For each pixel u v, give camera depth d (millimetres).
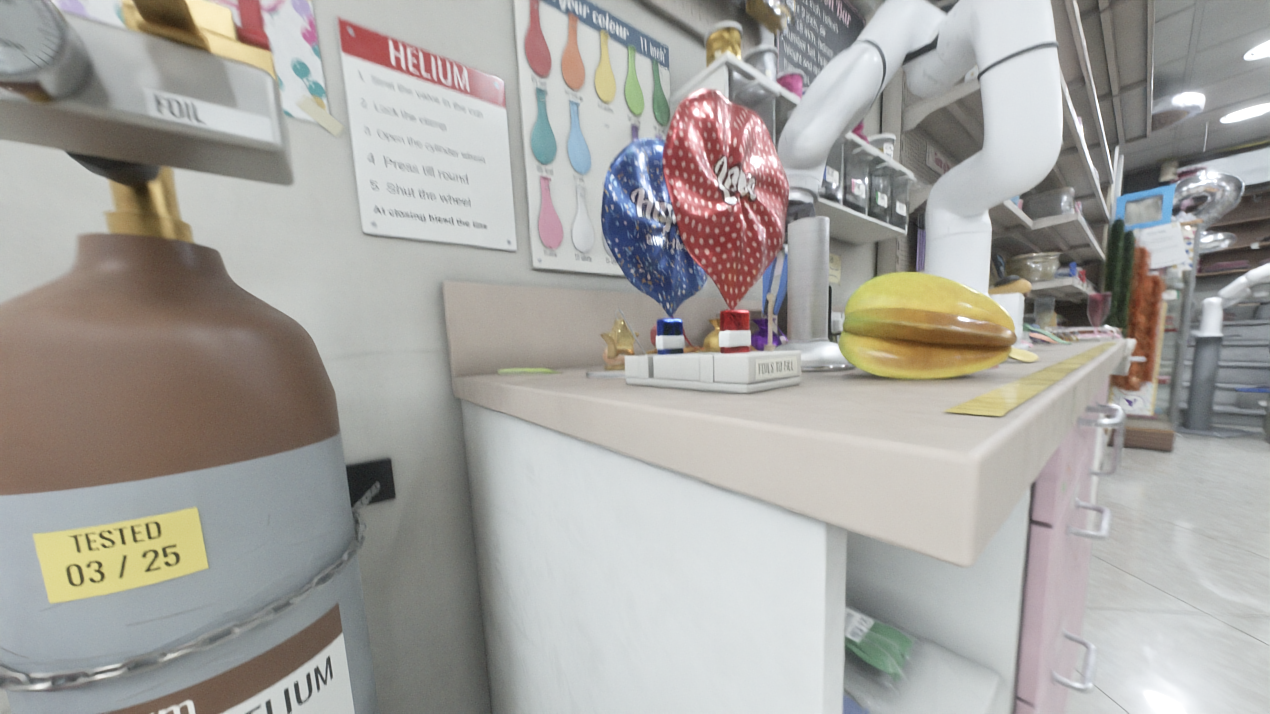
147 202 291
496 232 602
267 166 253
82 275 261
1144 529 1725
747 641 173
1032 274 1829
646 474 222
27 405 223
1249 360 3595
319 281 482
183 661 260
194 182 414
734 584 176
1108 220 2731
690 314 847
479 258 594
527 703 470
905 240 1425
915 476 105
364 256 507
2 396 222
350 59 481
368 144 498
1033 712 445
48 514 228
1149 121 2431
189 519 258
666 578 217
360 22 488
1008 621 446
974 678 452
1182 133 3125
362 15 489
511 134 610
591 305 694
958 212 580
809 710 151
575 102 654
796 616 152
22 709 244
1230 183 2906
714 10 831
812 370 357
